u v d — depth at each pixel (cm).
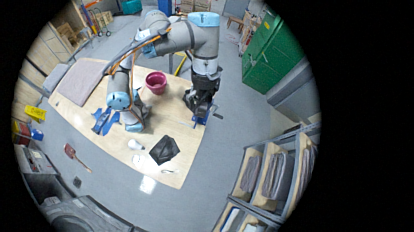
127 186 133.4
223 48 226.5
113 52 230.9
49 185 104.1
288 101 126.7
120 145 65.9
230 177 132.0
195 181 133.9
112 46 242.9
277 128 151.4
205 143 151.0
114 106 30.7
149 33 15.2
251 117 161.3
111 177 137.5
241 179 120.1
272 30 74.6
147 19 19.2
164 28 14.2
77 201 91.9
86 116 73.7
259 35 113.7
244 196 111.1
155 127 69.2
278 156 74.5
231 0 245.3
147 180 136.3
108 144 66.2
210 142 151.1
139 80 82.2
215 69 22.7
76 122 72.4
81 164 139.4
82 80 85.3
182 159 62.3
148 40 15.7
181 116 71.1
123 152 64.4
